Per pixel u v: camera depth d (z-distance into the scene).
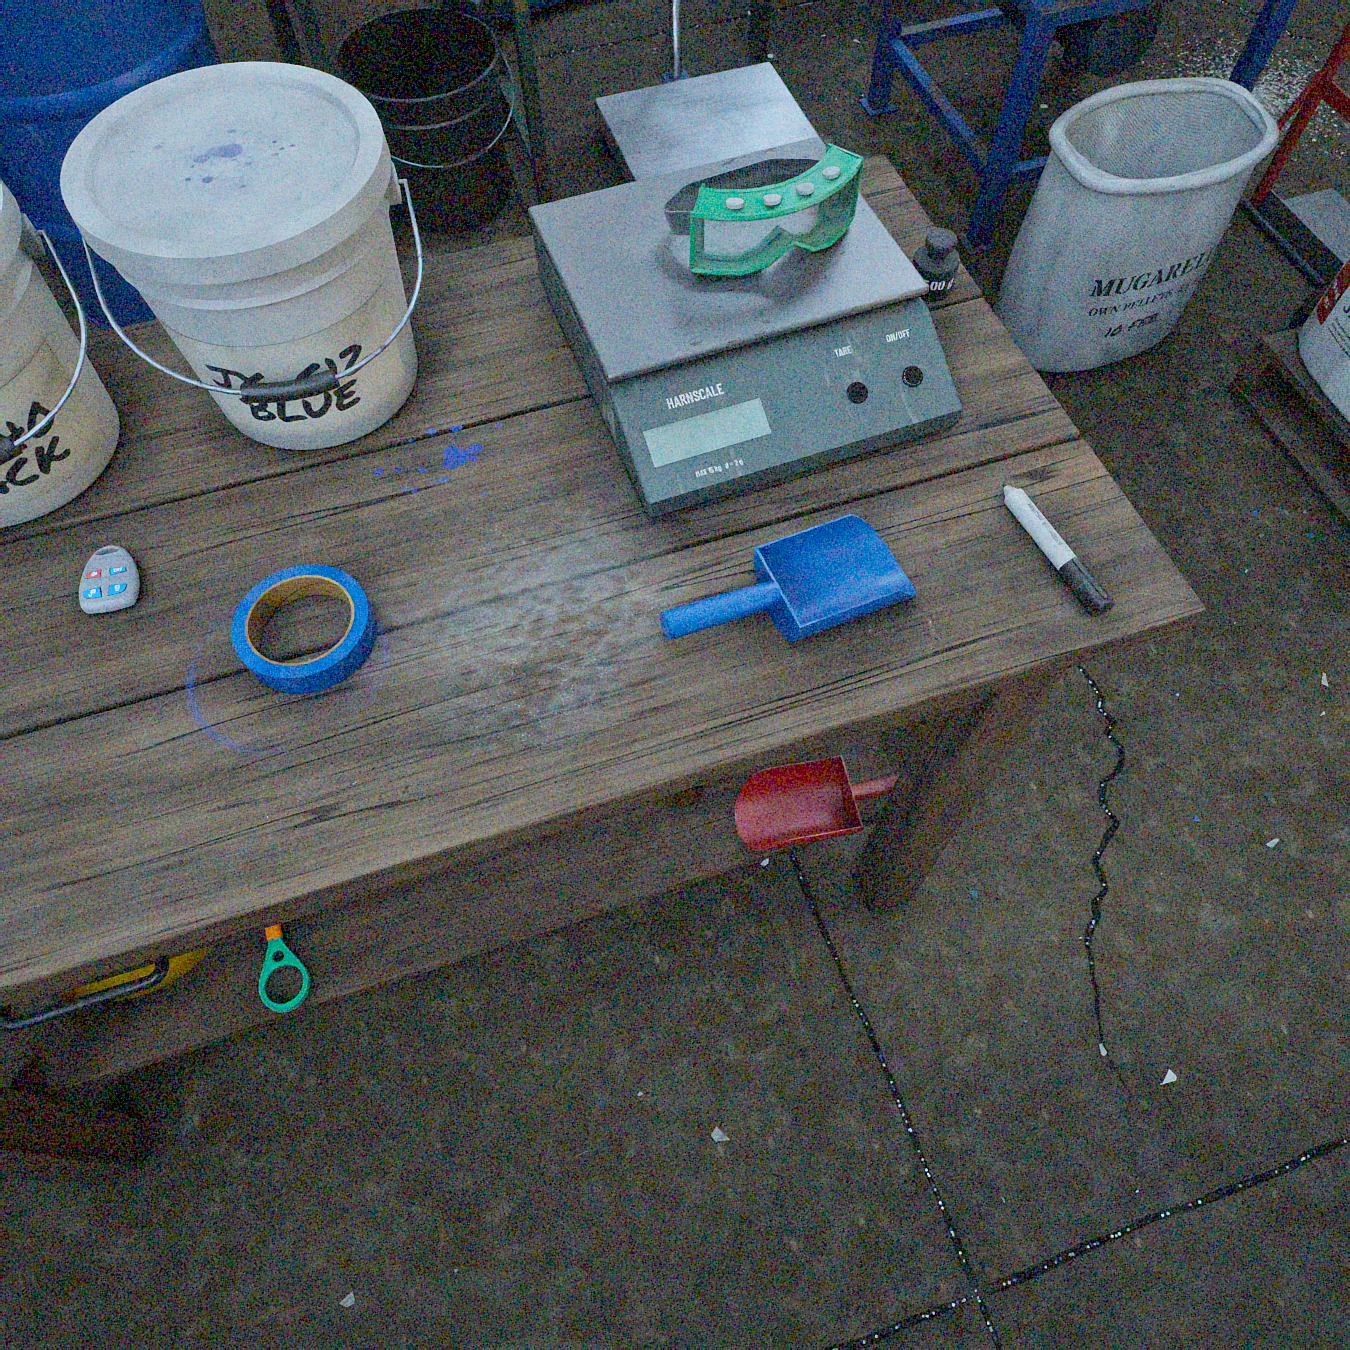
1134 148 1.926
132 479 0.840
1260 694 1.673
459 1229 1.307
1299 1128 1.353
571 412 0.871
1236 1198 1.314
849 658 0.747
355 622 0.737
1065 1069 1.392
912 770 1.149
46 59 1.628
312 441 0.839
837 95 2.509
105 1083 1.400
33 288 0.729
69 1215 1.321
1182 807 1.578
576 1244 1.297
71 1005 0.713
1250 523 1.846
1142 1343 1.239
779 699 0.731
